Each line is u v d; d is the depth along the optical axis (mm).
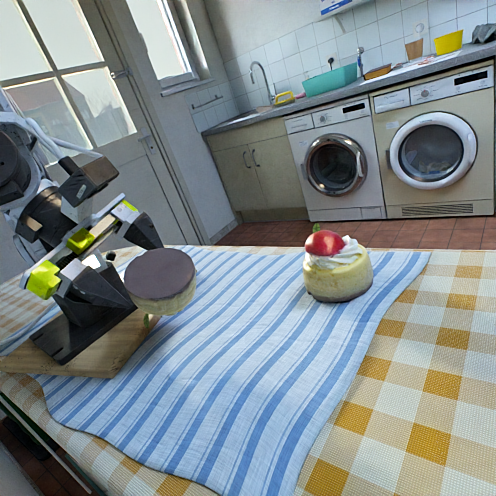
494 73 1668
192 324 425
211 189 2997
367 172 2257
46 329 495
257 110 2814
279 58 2752
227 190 3087
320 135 2300
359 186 2350
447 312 308
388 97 1946
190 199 2783
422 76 1885
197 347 381
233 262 539
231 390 310
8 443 1654
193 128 2811
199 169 2879
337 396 267
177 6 2762
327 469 224
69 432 332
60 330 478
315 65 2627
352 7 2237
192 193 2829
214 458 256
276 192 2786
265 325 375
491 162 1842
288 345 336
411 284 357
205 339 389
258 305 414
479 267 346
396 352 288
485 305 301
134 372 379
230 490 231
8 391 435
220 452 258
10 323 626
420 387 253
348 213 2507
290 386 291
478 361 256
